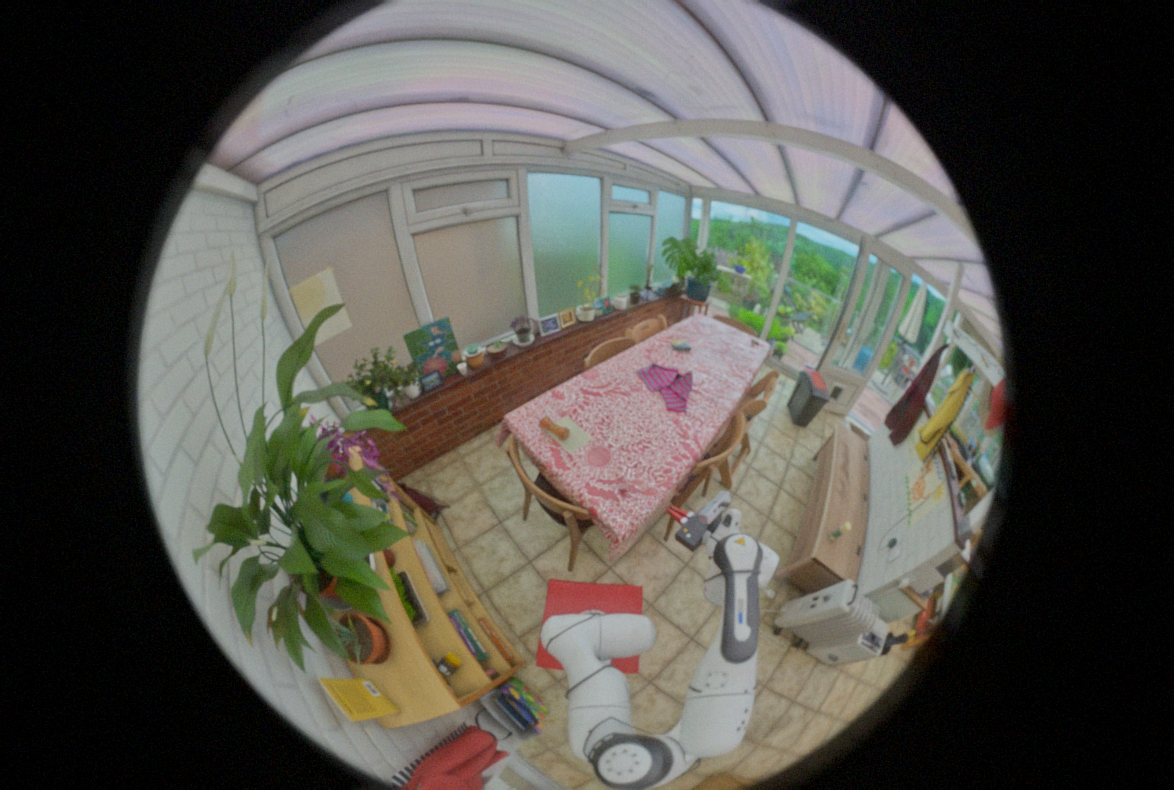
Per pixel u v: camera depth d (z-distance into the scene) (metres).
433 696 0.228
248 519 0.140
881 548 0.440
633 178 1.815
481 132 0.930
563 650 0.327
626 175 1.717
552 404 1.205
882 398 2.080
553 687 0.676
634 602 0.665
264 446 0.209
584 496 0.828
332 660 0.176
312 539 0.224
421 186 0.953
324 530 0.246
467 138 0.911
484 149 1.019
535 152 1.222
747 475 1.599
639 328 1.822
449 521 1.433
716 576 0.325
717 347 1.612
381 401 1.295
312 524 0.236
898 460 0.630
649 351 1.563
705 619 0.896
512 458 0.921
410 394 1.438
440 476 1.708
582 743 0.116
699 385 1.285
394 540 0.375
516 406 2.175
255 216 0.329
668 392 1.233
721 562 0.327
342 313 1.028
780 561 1.041
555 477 0.912
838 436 1.230
